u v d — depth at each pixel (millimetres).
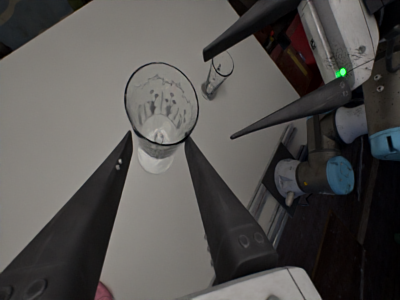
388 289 1989
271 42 1378
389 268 2060
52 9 668
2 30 571
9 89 415
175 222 496
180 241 491
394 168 2479
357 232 2063
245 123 645
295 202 605
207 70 626
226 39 164
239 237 63
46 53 456
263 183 571
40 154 414
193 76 601
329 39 155
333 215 1872
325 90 147
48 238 53
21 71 430
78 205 66
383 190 2293
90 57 493
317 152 459
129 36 545
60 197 413
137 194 473
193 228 510
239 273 59
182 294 469
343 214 2037
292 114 151
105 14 530
